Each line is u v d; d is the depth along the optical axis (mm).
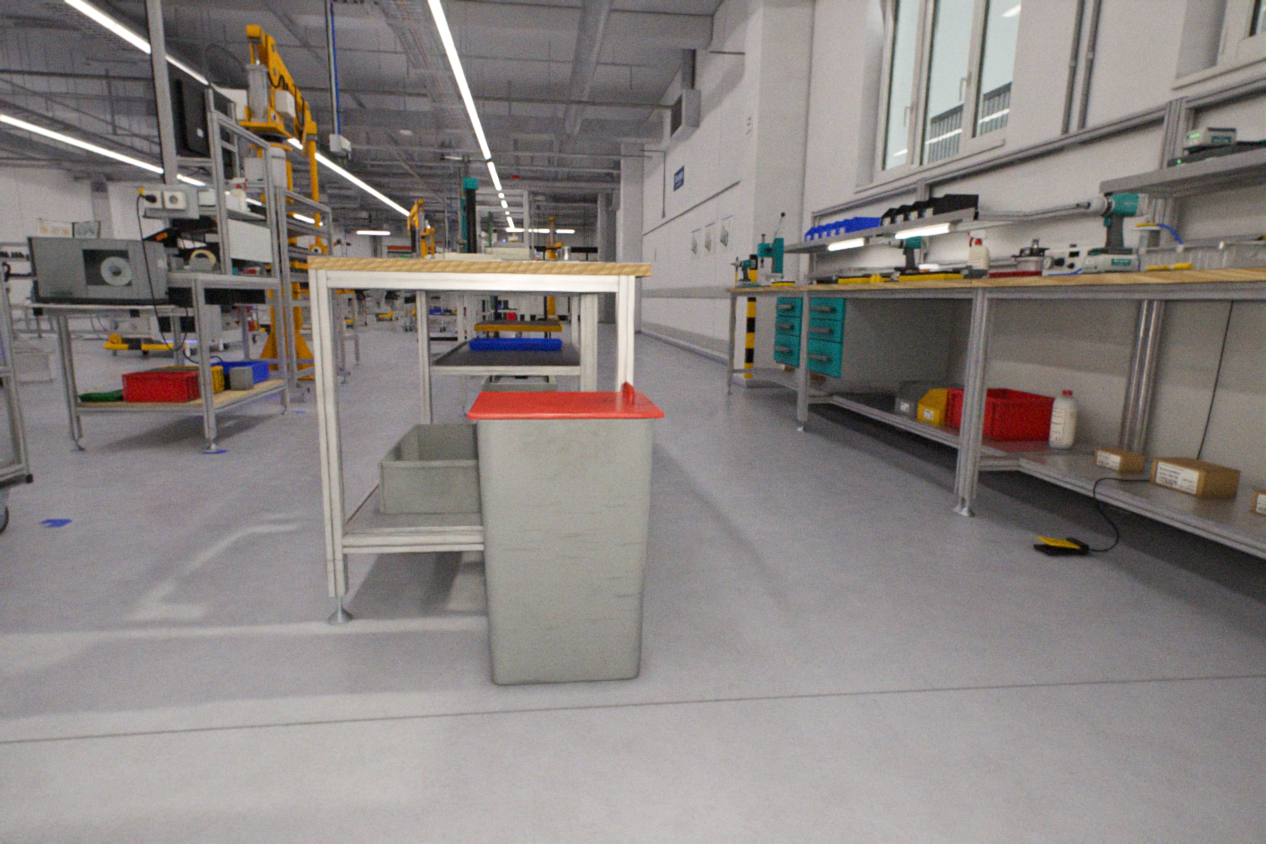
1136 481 2481
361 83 13279
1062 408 2972
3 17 10500
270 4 8676
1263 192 2457
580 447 1478
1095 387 3175
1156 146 2868
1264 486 2457
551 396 1674
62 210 19310
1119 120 2958
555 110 13129
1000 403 3107
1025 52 3619
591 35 8398
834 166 5897
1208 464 2361
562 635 1560
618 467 1496
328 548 1824
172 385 3838
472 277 1749
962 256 4144
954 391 3433
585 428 1471
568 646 1567
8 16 8473
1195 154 2387
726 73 9184
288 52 11659
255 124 6471
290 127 15581
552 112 15108
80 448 3798
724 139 9297
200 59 12123
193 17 9446
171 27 10689
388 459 2027
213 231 4091
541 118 13472
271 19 9442
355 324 8401
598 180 18334
